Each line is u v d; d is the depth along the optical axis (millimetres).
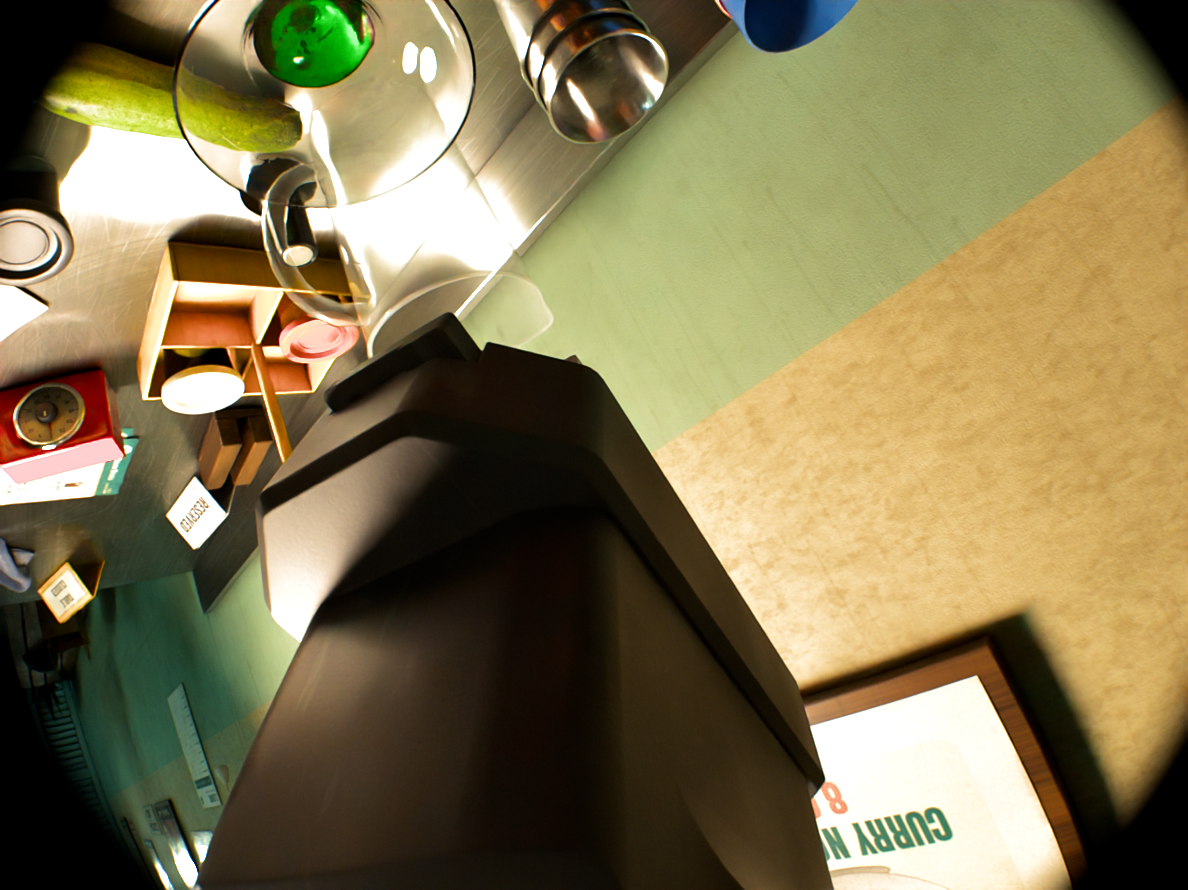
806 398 362
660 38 390
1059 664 282
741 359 387
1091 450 273
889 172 325
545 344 491
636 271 433
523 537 62
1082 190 267
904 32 312
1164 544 252
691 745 57
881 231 330
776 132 364
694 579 80
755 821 64
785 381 369
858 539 347
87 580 824
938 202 310
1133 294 257
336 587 73
